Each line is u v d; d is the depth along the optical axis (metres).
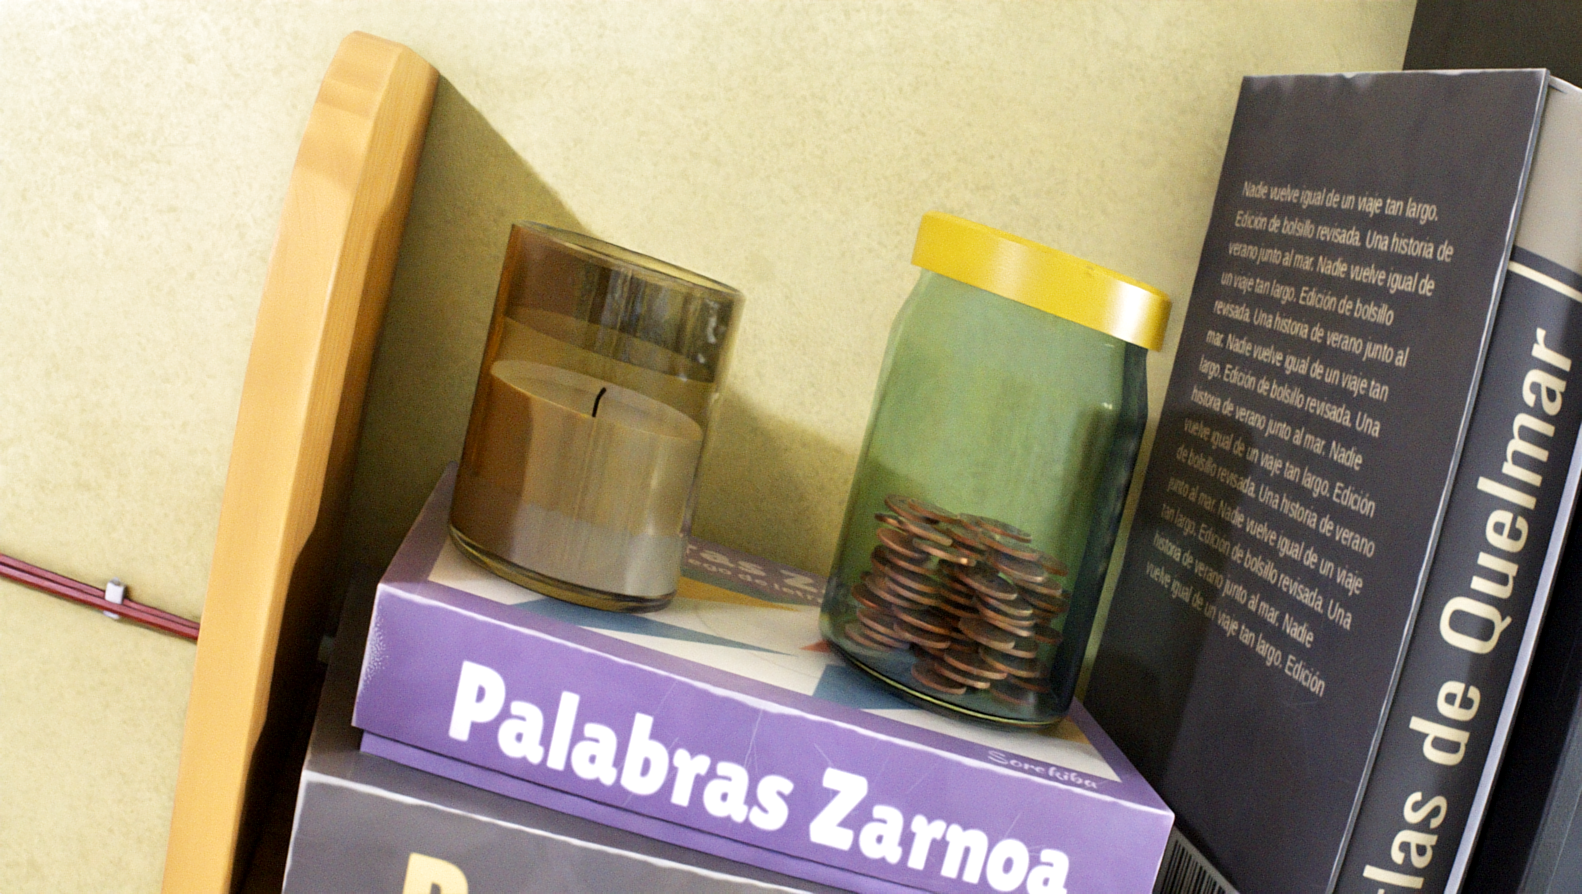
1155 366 0.664
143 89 0.567
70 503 0.586
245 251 0.585
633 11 0.599
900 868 0.434
